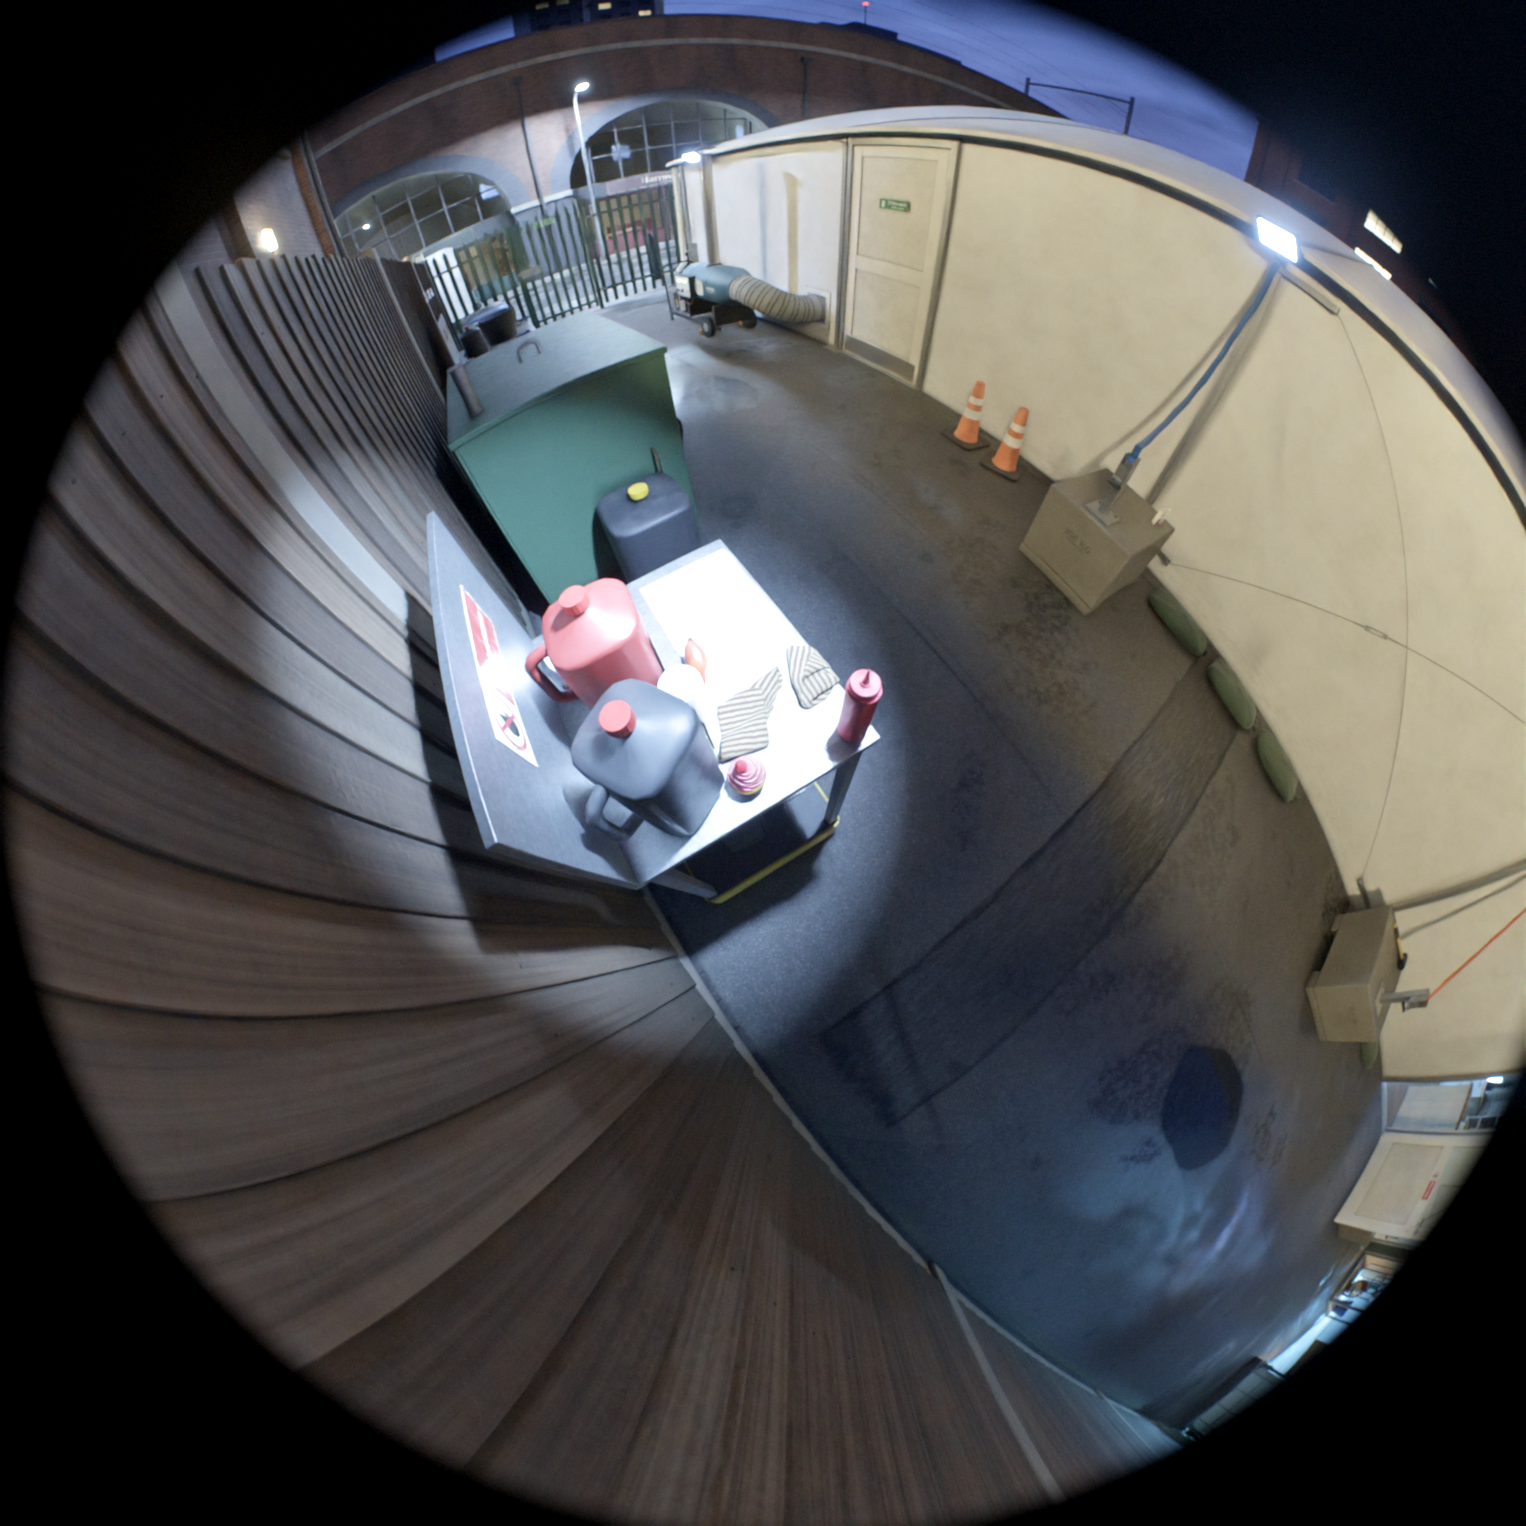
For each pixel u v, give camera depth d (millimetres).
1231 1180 836
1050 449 2182
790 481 2226
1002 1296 818
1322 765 1404
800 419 2491
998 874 1503
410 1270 80
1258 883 1415
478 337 1614
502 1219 186
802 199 1819
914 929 1445
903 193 1337
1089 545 1654
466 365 1247
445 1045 292
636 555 1418
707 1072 845
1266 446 981
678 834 704
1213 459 1297
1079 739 1684
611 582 628
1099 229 807
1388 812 973
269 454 238
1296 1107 901
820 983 1388
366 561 517
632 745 511
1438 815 607
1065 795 1601
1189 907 1411
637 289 4145
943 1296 703
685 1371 139
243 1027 103
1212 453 1281
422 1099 219
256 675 228
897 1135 1182
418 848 433
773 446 2364
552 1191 266
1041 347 1701
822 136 1088
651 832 745
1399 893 887
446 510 1132
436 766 560
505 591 1594
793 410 2541
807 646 865
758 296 2552
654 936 1179
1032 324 1622
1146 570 2067
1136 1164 1016
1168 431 1430
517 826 396
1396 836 921
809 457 2315
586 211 2562
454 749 642
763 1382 160
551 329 1290
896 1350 329
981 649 1830
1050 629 1878
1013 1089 1220
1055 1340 604
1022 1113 1180
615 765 515
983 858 1525
